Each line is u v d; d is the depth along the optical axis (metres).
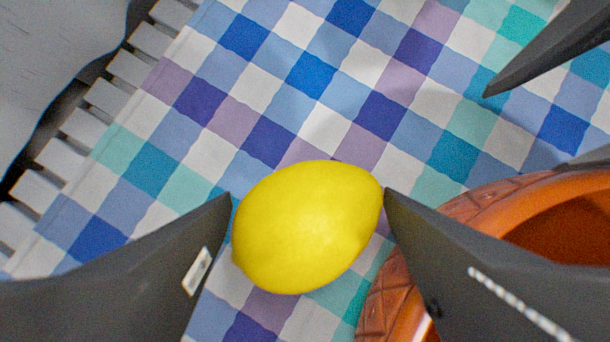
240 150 0.215
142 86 0.223
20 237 0.204
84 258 0.201
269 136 0.217
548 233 0.173
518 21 0.236
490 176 0.214
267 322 0.196
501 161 0.216
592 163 0.074
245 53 0.228
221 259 0.202
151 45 0.229
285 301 0.198
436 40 0.232
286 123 0.219
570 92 0.226
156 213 0.207
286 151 0.216
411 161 0.215
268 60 0.227
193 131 0.217
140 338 0.058
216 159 0.214
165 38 0.230
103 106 0.221
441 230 0.068
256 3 0.236
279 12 0.235
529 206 0.098
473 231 0.066
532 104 0.224
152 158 0.214
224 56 0.228
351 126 0.219
